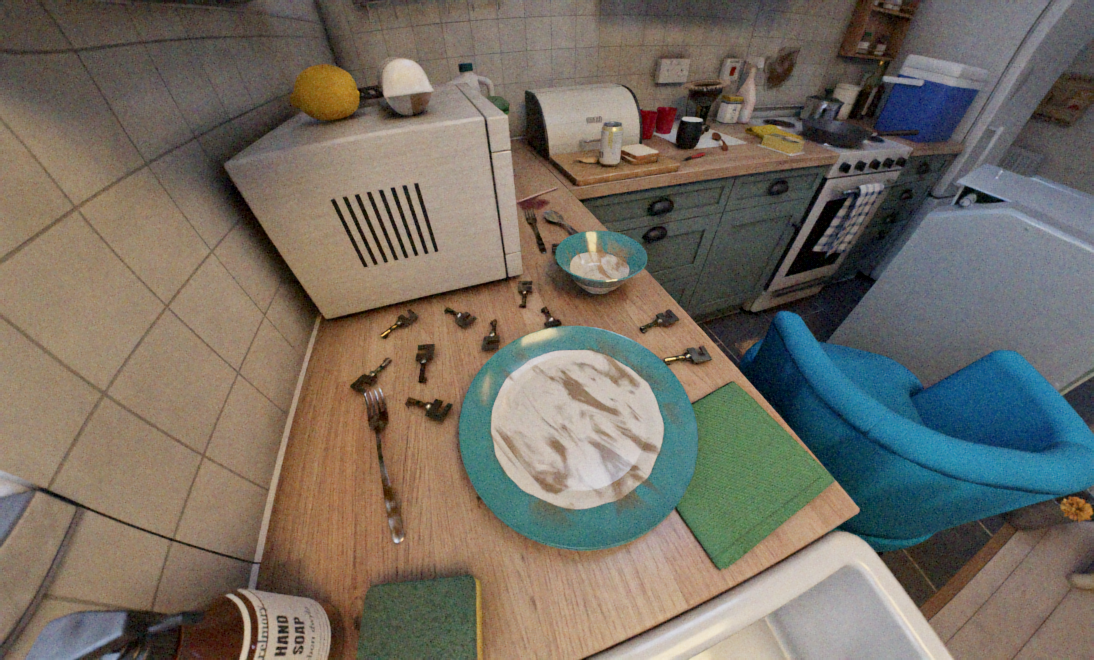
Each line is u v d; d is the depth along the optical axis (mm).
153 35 256
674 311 506
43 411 141
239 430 303
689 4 1122
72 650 87
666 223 1102
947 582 838
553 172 980
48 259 157
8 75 137
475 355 457
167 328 246
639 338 467
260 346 368
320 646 207
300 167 355
